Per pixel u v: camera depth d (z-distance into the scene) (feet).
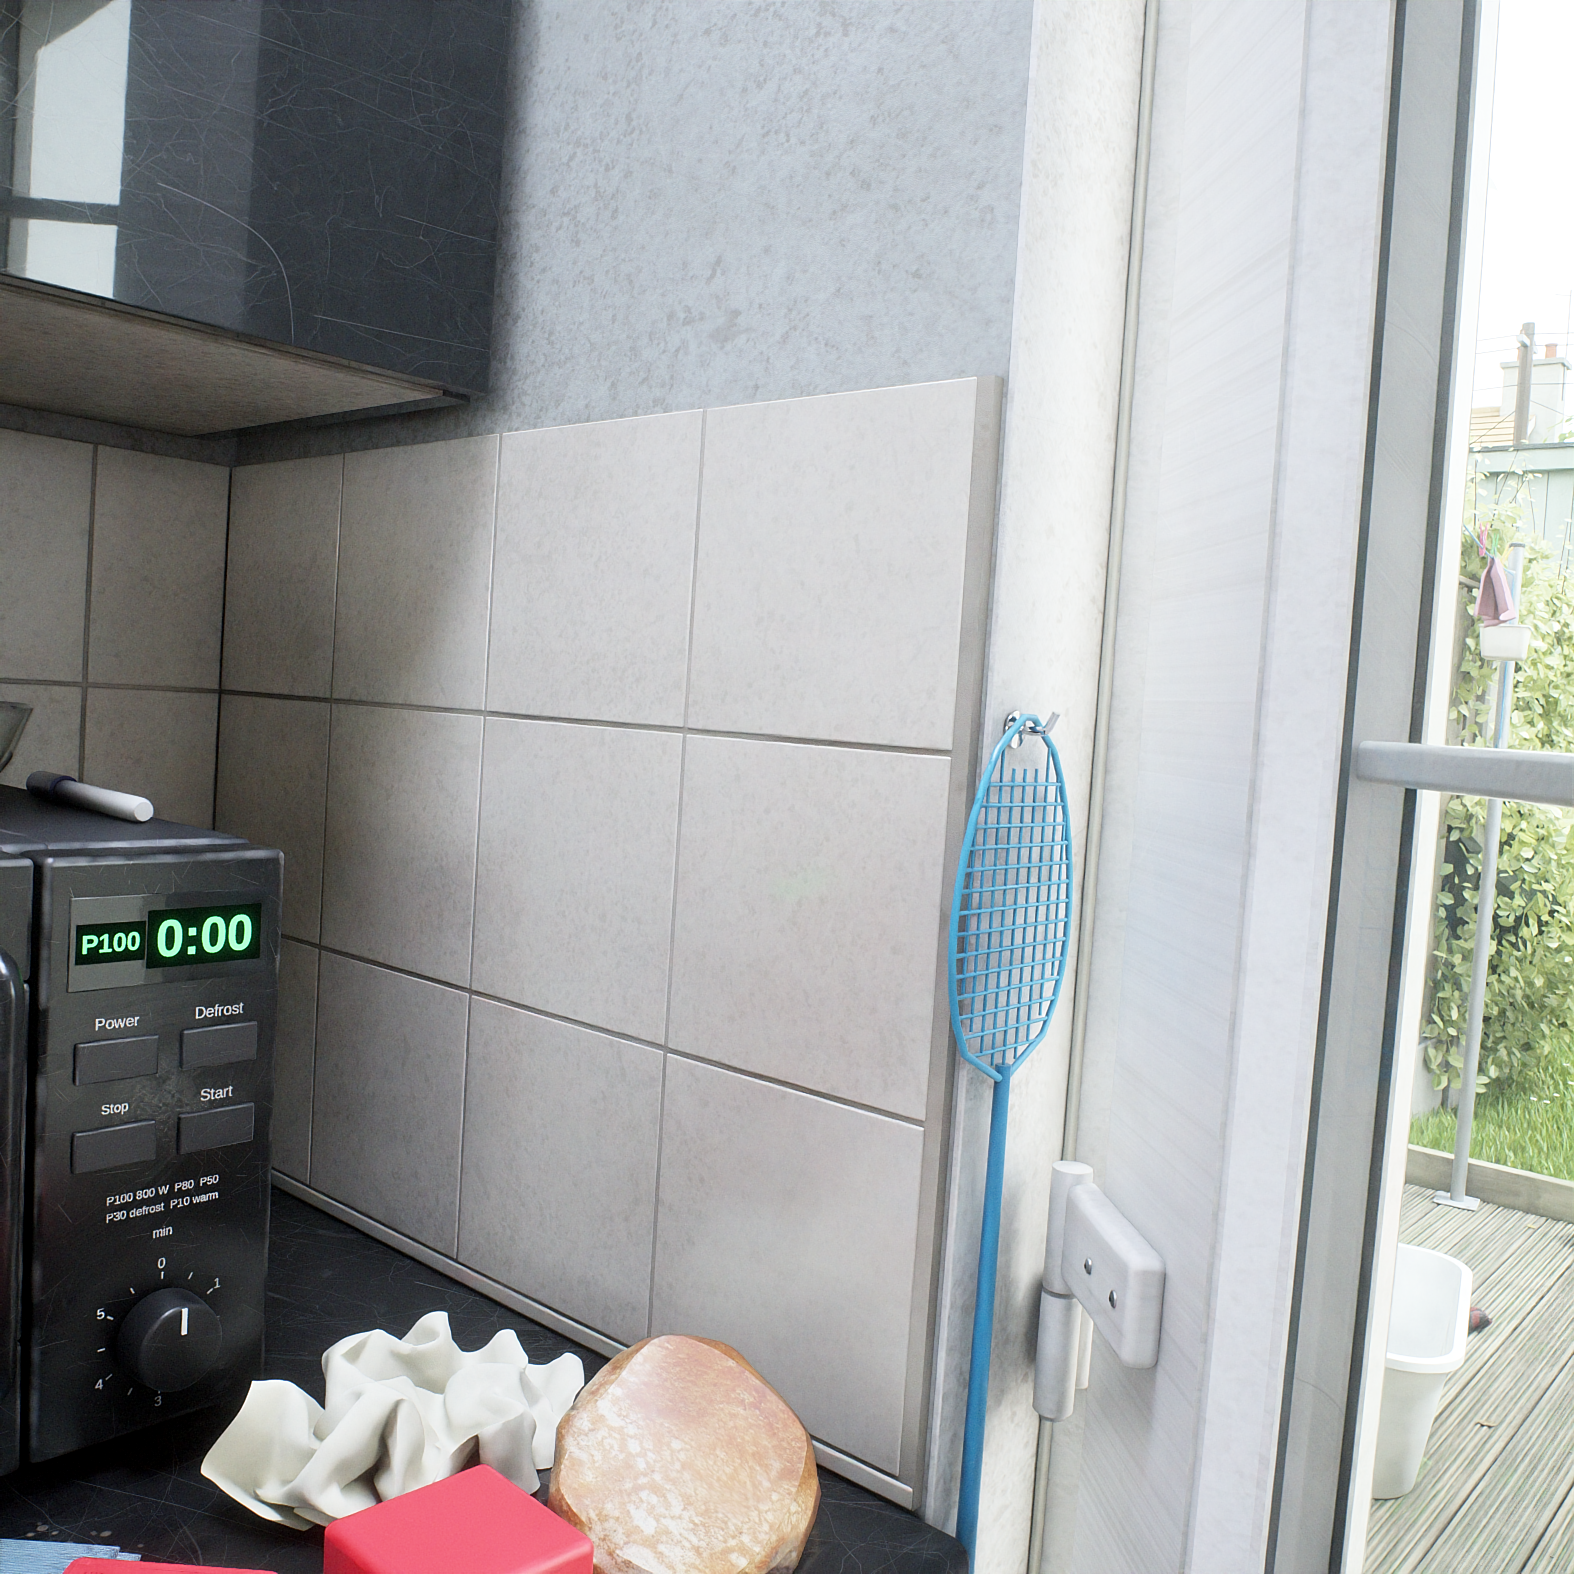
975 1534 1.985
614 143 2.403
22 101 1.883
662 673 2.286
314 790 2.954
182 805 3.167
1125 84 2.046
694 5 2.282
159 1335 1.888
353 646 2.860
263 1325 2.081
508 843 2.538
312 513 2.965
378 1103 2.801
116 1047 1.873
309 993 2.965
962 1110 1.941
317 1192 2.951
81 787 2.330
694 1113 2.237
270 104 2.149
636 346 2.365
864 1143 2.018
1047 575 1.989
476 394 2.506
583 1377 2.153
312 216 2.219
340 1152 2.889
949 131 1.960
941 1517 1.988
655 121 2.339
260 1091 2.047
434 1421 2.042
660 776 2.289
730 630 2.191
